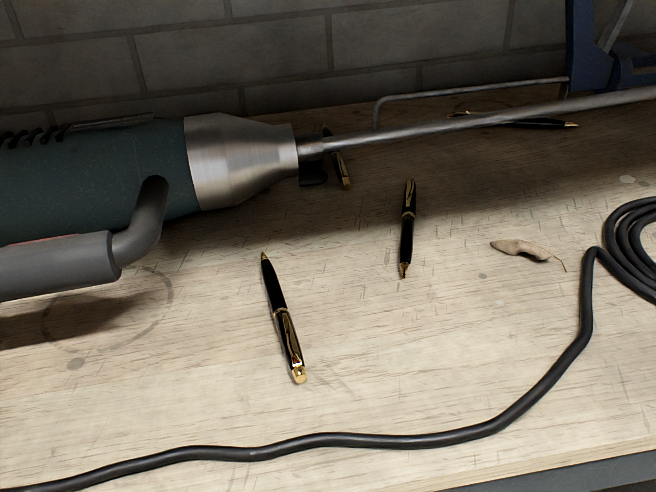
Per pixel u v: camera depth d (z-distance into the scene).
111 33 0.653
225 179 0.489
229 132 0.490
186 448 0.338
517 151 0.606
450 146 0.622
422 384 0.375
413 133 0.537
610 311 0.418
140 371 0.396
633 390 0.363
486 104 0.699
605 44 0.645
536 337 0.402
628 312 0.416
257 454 0.333
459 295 0.439
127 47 0.664
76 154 0.469
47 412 0.374
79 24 0.642
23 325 0.438
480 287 0.445
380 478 0.325
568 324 0.410
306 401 0.369
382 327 0.417
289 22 0.678
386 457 0.335
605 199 0.528
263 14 0.668
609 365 0.379
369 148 0.628
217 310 0.440
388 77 0.739
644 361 0.381
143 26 0.654
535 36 0.740
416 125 0.538
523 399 0.352
